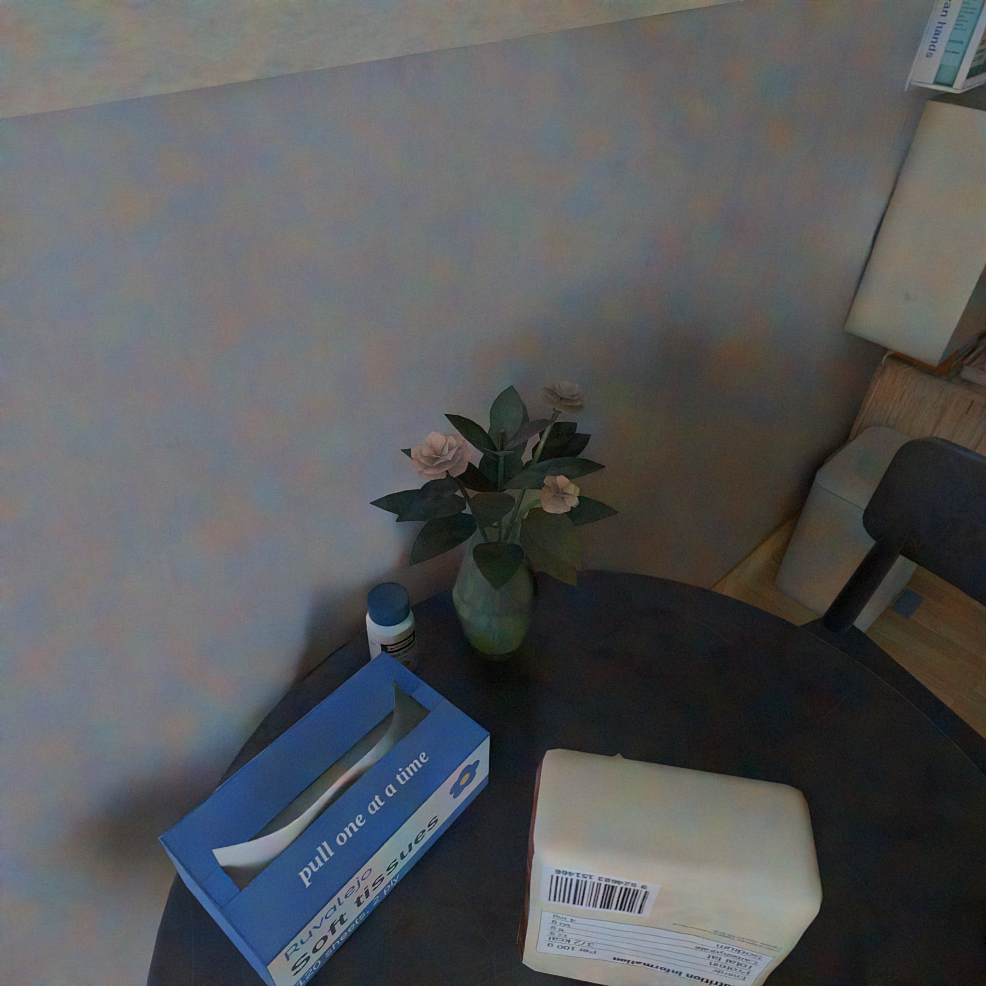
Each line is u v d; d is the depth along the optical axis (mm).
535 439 867
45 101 380
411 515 583
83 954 749
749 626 780
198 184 460
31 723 569
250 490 606
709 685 724
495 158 616
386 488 724
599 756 410
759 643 764
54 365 453
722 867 365
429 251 615
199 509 580
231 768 648
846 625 1139
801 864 367
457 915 563
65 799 631
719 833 377
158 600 596
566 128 656
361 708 606
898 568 1579
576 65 629
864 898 580
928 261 1269
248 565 646
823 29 869
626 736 680
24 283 420
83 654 571
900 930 563
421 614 782
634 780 397
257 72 445
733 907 368
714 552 1561
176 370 510
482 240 651
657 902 380
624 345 903
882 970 543
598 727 686
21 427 457
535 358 790
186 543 587
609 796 391
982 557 978
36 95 376
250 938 477
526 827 615
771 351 1239
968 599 1809
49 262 423
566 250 738
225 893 498
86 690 590
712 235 921
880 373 1738
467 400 745
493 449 612
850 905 576
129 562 559
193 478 562
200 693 682
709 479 1330
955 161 1179
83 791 640
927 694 1067
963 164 1173
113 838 696
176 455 542
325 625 762
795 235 1086
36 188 402
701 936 396
